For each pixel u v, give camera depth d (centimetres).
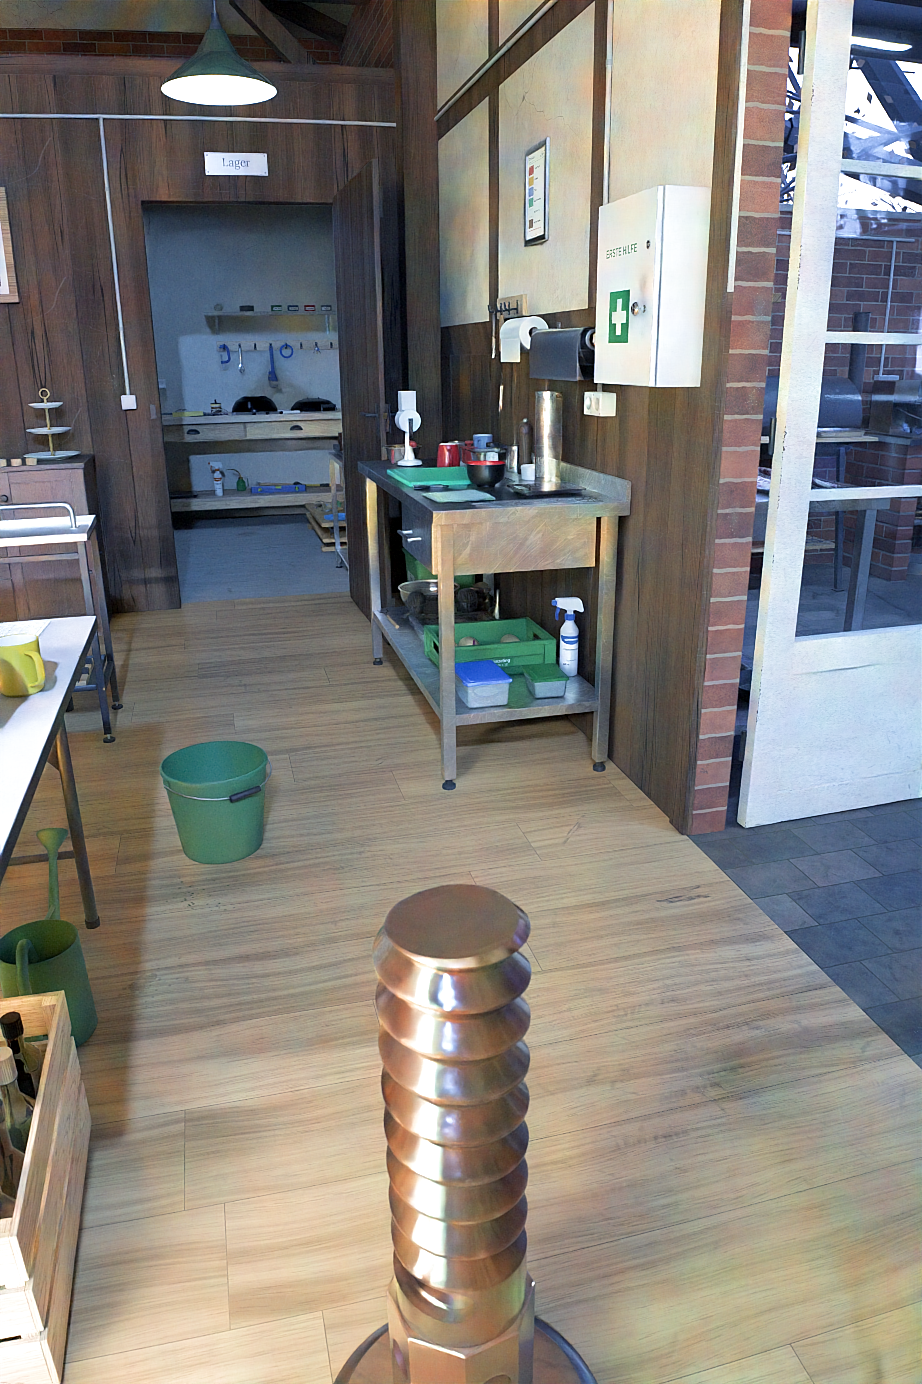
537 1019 193.4
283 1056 183.4
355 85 450.1
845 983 202.5
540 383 347.7
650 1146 161.0
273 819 278.5
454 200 435.3
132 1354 125.6
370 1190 152.9
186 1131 164.9
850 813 278.1
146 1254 141.0
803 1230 143.9
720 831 268.9
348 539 515.8
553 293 325.7
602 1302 133.3
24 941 171.4
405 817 279.2
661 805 281.3
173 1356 125.5
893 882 241.2
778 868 249.0
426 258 469.8
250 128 445.1
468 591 379.3
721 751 260.2
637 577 283.0
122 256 449.5
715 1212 147.7
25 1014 154.4
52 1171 132.4
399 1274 100.7
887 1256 138.8
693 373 231.6
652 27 237.4
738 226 213.2
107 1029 190.6
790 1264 138.3
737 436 230.4
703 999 198.5
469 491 293.4
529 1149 160.9
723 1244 142.0
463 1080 86.0
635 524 280.7
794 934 220.3
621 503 276.7
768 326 223.1
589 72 277.7
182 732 343.6
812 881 242.5
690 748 257.4
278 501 754.4
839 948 214.7
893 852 255.8
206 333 752.6
